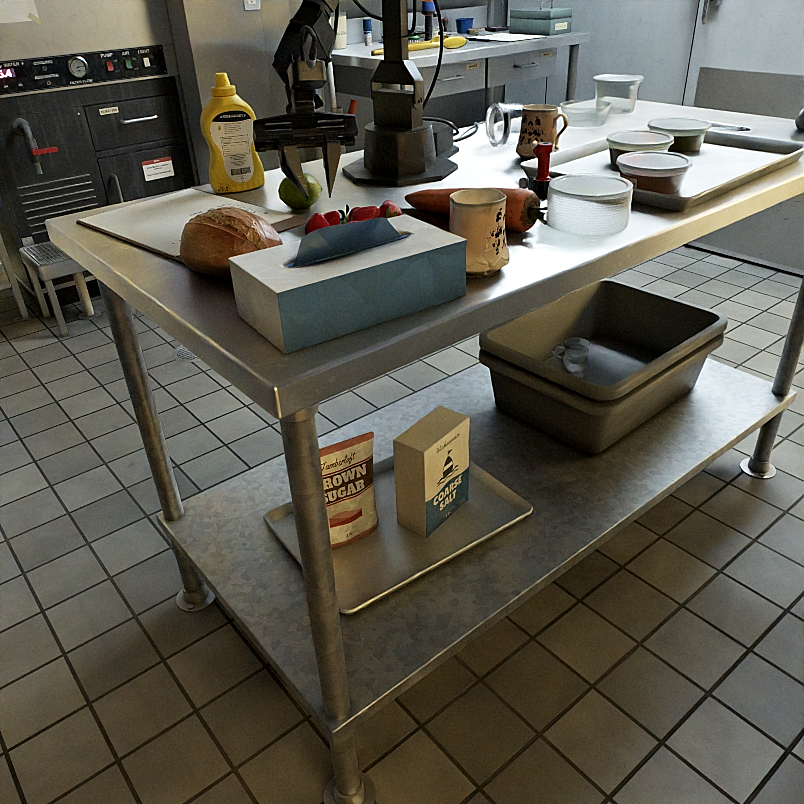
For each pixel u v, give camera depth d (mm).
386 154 1279
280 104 3122
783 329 2639
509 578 1306
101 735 1342
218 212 897
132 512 1888
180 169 3122
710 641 1472
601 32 3375
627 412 1598
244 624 1240
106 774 1276
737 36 2874
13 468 2076
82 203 2922
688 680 1396
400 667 1151
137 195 3048
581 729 1316
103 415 2304
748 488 1879
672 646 1465
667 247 1043
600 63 3437
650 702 1358
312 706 1097
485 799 1214
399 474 1359
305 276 731
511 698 1376
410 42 2968
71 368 2585
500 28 3445
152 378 2500
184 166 3128
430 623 1225
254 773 1268
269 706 1381
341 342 756
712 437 1656
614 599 1576
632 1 3203
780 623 1504
